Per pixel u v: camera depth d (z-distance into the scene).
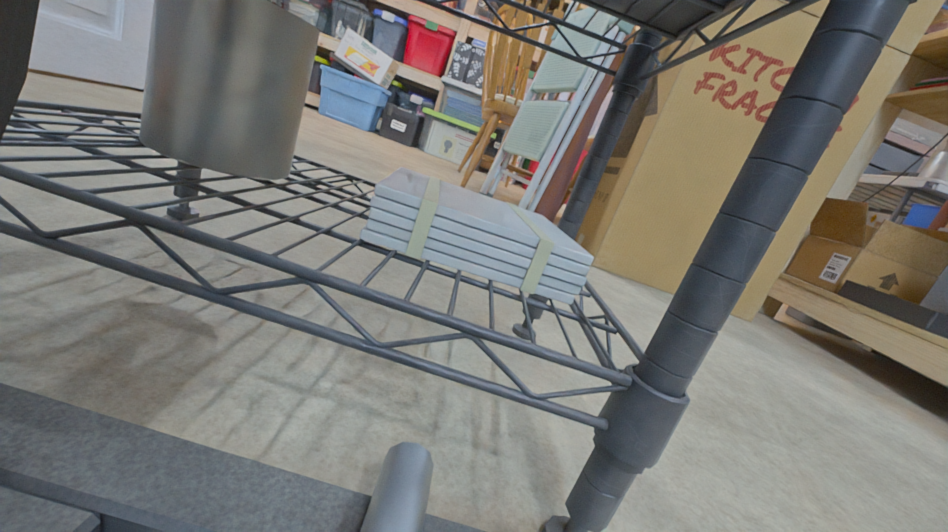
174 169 0.266
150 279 0.192
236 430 0.238
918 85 1.188
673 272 1.161
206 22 0.256
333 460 0.241
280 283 0.192
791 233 1.118
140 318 0.300
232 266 0.424
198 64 0.262
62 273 0.318
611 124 0.437
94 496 0.148
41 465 0.151
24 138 0.302
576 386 0.437
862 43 0.152
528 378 0.417
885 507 0.421
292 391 0.283
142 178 0.576
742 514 0.327
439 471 0.261
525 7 0.422
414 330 0.429
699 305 0.185
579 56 0.435
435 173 2.191
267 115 0.293
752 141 1.055
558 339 0.546
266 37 0.271
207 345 0.297
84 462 0.158
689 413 0.470
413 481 0.174
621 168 1.190
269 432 0.244
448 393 0.344
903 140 2.176
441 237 0.260
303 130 1.931
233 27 0.260
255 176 0.305
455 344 0.432
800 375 0.812
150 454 0.170
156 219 0.185
